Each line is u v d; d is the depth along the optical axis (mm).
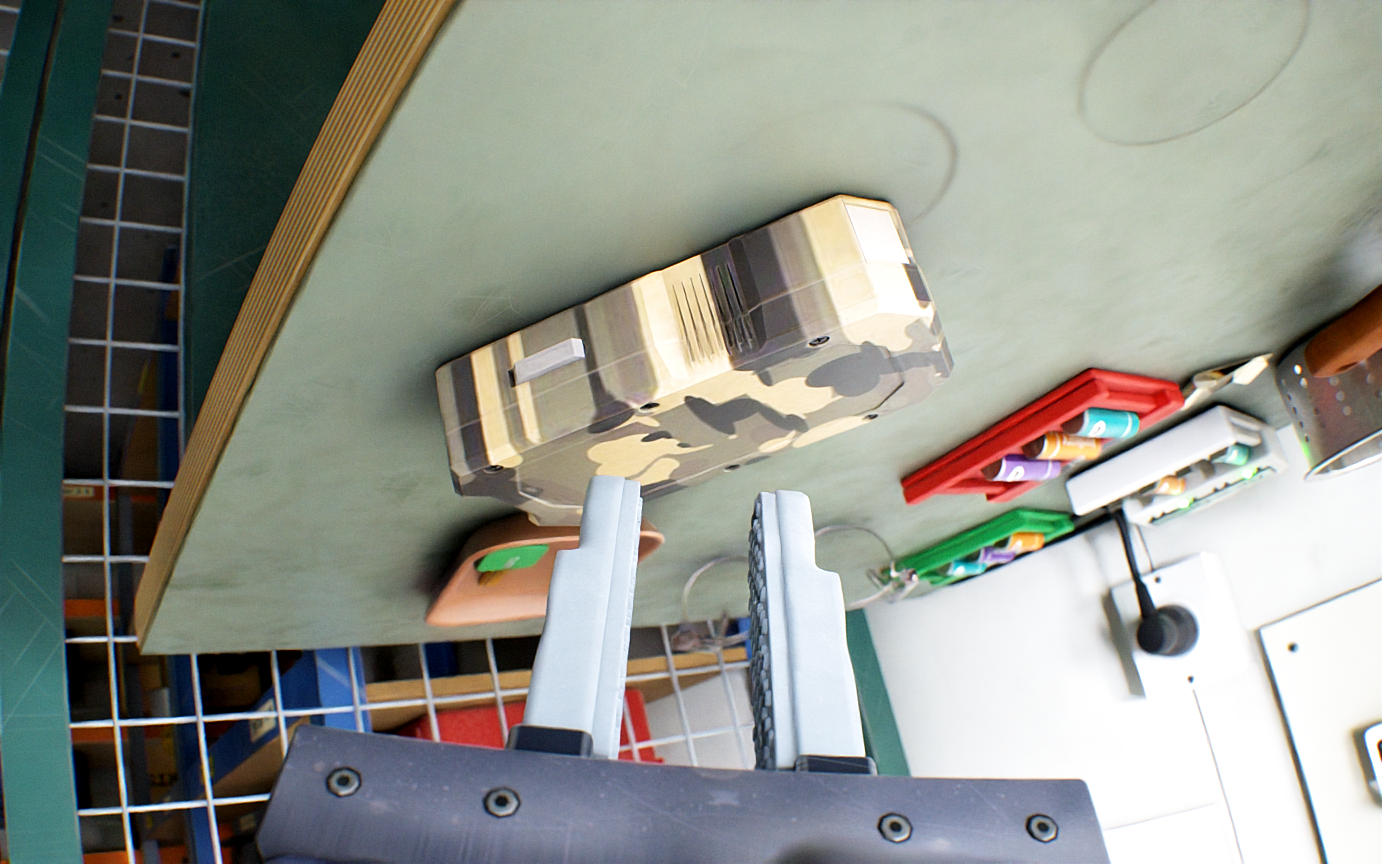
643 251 218
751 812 117
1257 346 394
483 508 350
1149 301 316
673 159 189
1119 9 170
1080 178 229
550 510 270
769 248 214
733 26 158
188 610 382
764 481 399
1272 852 554
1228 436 452
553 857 108
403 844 107
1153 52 185
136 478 1924
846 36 166
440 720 760
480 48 149
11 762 414
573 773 119
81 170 575
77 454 1989
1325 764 522
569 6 145
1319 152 239
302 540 337
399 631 494
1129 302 312
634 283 224
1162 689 601
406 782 115
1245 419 485
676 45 159
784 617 166
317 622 443
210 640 432
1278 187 255
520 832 111
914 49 173
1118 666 666
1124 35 178
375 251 193
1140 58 186
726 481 387
